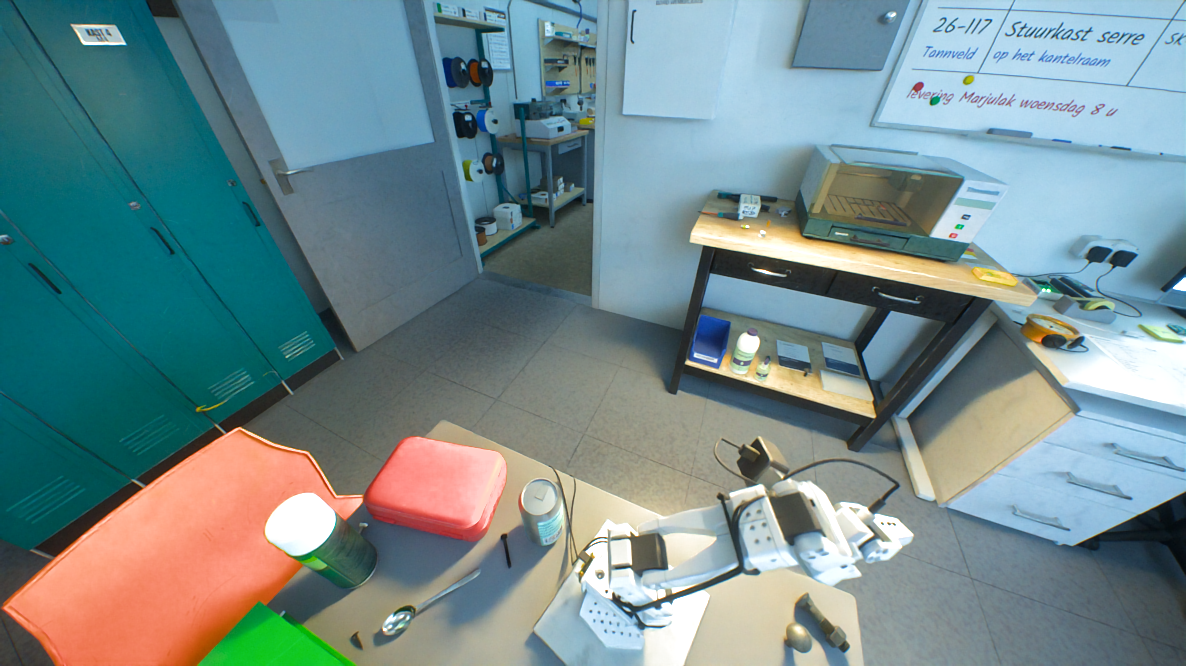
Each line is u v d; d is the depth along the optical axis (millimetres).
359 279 1855
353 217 1729
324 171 1537
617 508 577
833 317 1731
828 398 1407
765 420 1610
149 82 1008
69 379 1003
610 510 574
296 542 370
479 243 2920
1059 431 917
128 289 1085
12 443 917
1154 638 900
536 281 2670
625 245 2002
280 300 1536
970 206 906
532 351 2001
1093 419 865
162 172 1091
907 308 1065
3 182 810
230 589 633
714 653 424
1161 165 980
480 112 2865
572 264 2911
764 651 425
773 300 1816
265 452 667
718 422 1600
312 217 1561
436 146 2018
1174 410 749
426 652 422
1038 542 1146
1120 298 1162
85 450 1074
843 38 1101
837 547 240
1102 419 851
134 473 1198
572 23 3951
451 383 1788
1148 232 1074
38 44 808
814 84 1263
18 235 854
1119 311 1089
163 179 1098
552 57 3689
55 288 921
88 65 888
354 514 560
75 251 959
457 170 2251
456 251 2430
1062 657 888
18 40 771
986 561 1106
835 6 1066
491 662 416
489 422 1591
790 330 1787
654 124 1576
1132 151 957
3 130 789
